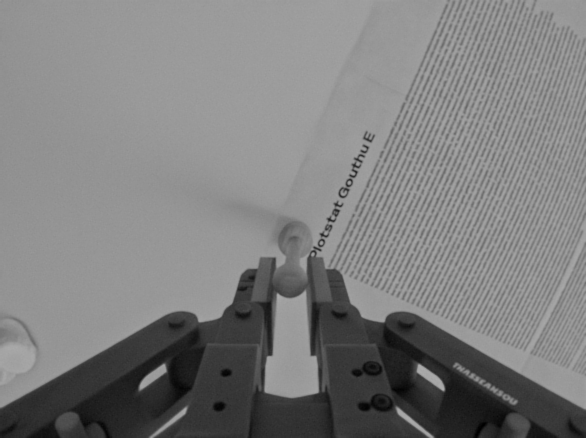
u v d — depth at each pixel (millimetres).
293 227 194
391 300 221
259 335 87
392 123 215
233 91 217
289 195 219
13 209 226
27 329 232
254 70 216
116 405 70
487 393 66
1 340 215
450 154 215
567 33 207
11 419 53
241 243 223
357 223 219
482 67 211
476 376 71
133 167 222
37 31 218
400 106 214
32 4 217
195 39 215
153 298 227
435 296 221
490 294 219
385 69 213
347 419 56
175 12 215
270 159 219
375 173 217
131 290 227
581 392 222
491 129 213
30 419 55
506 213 216
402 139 215
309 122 217
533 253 217
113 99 219
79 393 64
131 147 221
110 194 223
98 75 219
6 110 222
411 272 220
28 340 226
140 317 228
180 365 89
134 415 75
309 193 219
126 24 216
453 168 215
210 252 224
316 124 217
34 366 234
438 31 210
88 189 223
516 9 207
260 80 216
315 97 216
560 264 217
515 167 214
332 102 215
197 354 90
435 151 215
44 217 226
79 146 222
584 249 216
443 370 76
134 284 227
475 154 214
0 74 220
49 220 226
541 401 62
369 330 97
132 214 224
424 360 80
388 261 220
